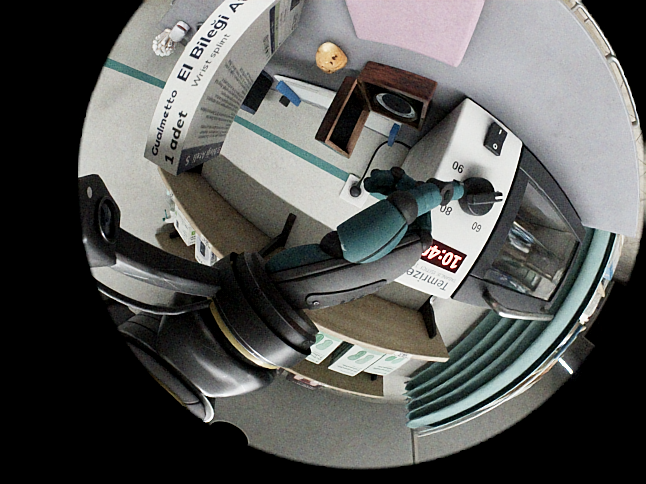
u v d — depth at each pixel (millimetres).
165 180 351
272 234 562
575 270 181
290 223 554
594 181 67
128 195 216
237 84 112
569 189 126
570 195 131
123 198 186
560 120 75
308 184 546
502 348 270
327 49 165
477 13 51
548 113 84
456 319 509
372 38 125
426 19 78
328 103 413
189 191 425
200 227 340
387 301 512
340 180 537
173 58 227
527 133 131
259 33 84
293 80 344
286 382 547
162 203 434
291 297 56
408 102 195
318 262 63
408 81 171
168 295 444
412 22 87
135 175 247
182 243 510
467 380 275
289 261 62
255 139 562
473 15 54
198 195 452
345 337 299
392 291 530
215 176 585
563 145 92
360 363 354
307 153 545
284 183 554
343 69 235
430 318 435
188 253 498
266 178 560
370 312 423
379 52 161
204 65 59
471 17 56
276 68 322
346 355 358
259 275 52
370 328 353
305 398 464
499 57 80
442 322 515
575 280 168
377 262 69
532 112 101
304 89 374
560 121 76
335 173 538
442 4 58
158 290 362
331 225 542
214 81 72
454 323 510
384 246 69
